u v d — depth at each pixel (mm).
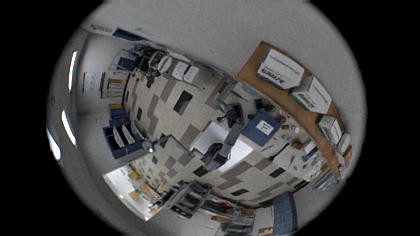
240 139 814
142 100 2676
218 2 111
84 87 1172
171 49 1373
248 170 1691
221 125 865
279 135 668
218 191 2104
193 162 2214
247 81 289
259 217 1001
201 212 1426
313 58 112
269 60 156
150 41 1125
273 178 1453
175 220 882
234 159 899
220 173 1967
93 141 1363
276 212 686
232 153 899
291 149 618
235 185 1860
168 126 2328
